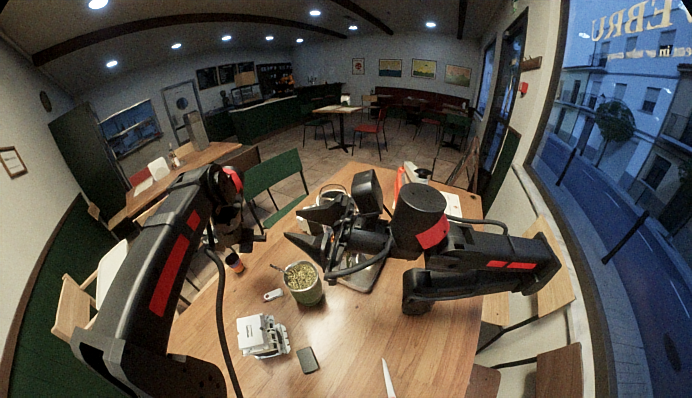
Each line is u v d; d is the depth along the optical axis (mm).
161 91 2722
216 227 274
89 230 779
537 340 383
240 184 304
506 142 1329
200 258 1410
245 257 548
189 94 3492
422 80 4502
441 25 2691
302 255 556
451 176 1393
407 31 3654
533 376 295
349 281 480
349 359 328
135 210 819
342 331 379
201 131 1481
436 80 4290
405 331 369
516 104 1110
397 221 224
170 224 126
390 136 3779
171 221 126
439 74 4127
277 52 5250
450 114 2463
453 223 256
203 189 193
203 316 381
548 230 511
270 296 436
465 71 3670
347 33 4248
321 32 3689
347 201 296
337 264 233
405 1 1864
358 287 443
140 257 92
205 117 4174
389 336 364
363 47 4594
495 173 1549
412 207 194
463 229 255
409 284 337
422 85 4603
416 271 351
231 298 435
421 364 304
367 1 2015
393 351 335
